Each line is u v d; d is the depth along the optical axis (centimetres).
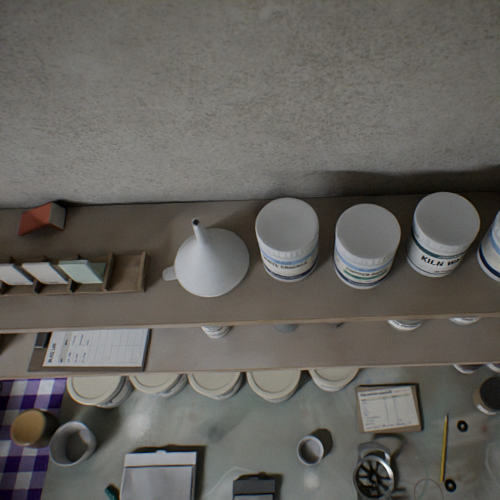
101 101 61.2
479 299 71.1
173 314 71.1
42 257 74.4
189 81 58.7
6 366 95.6
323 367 94.3
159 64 56.4
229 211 80.2
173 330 98.6
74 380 129.3
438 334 96.7
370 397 136.8
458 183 78.8
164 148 69.4
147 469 127.3
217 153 70.6
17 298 73.1
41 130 65.5
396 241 64.7
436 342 95.9
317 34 53.4
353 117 64.9
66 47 54.0
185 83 59.0
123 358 95.4
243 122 65.2
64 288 72.9
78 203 81.0
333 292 72.2
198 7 50.2
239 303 71.7
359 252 64.0
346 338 96.8
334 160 72.8
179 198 80.5
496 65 57.8
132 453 132.1
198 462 130.5
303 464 129.6
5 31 52.0
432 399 137.3
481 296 71.3
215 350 96.2
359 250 64.2
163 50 54.7
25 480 129.2
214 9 50.4
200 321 70.4
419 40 54.4
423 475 127.5
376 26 52.7
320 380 127.4
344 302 71.4
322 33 53.3
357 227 66.0
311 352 95.5
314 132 67.3
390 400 136.3
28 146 68.2
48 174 73.9
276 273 71.1
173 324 70.6
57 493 127.5
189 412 137.2
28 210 81.4
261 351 95.8
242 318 70.5
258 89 60.1
